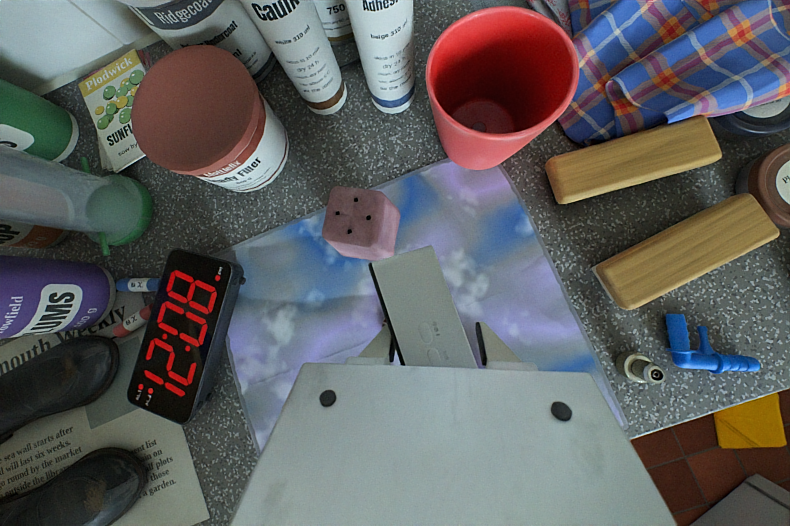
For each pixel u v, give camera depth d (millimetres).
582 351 280
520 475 82
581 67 285
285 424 102
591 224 292
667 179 288
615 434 89
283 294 319
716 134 285
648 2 266
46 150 348
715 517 975
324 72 277
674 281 246
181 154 256
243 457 307
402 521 76
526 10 222
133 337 333
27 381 301
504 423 95
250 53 314
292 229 325
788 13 259
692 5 265
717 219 247
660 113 264
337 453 92
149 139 261
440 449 90
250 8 206
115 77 359
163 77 266
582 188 262
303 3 216
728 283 273
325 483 85
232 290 304
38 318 275
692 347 271
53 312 284
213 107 257
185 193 346
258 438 306
